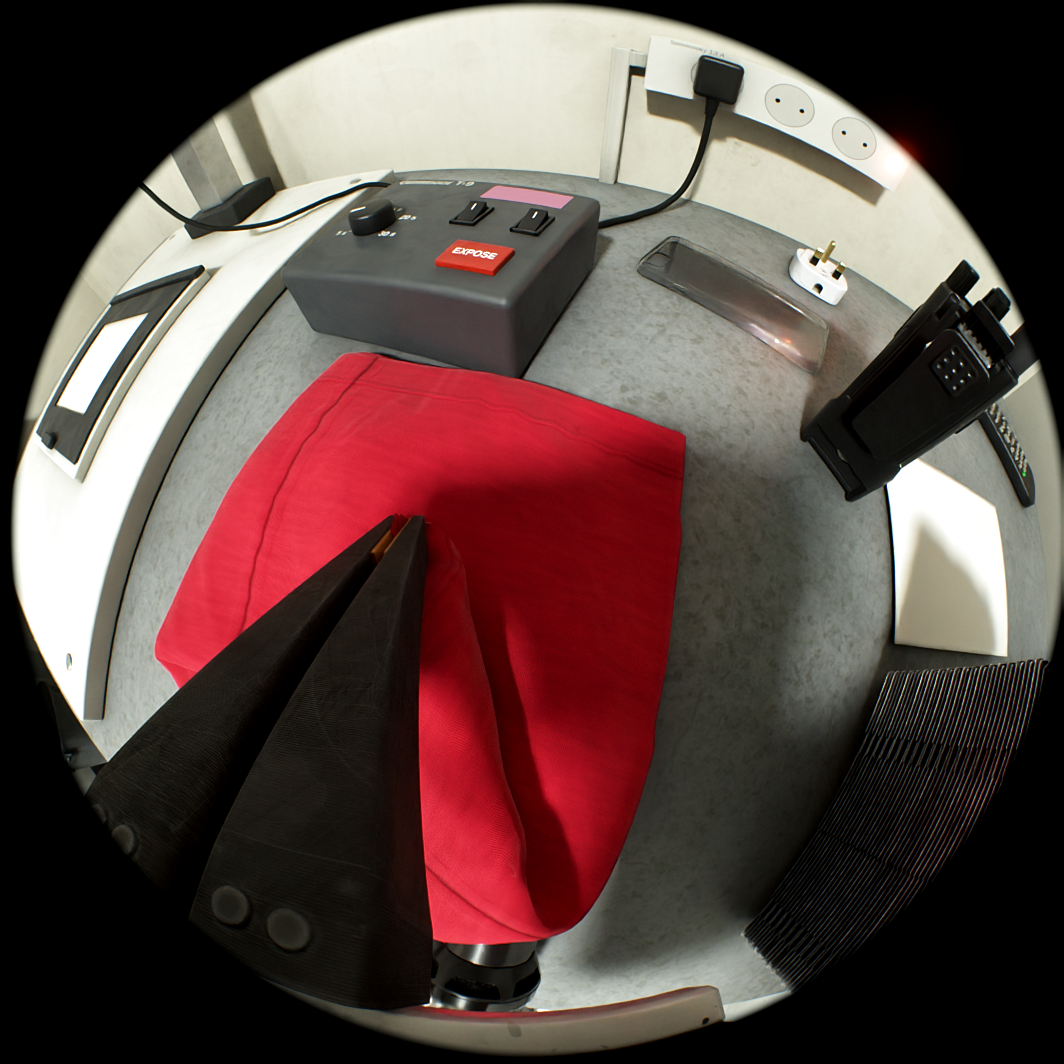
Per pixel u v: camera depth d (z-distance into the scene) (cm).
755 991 7.8
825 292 21.4
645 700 11.7
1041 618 13.6
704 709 13.8
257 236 22.5
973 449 18.6
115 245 30.4
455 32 12.5
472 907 7.1
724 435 17.7
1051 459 15.6
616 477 16.3
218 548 12.9
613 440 16.9
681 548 15.9
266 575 12.9
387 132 23.9
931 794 6.5
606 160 24.4
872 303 23.3
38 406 36.8
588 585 13.7
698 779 12.8
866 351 20.7
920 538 15.5
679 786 12.8
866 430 12.4
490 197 16.3
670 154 22.7
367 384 16.4
